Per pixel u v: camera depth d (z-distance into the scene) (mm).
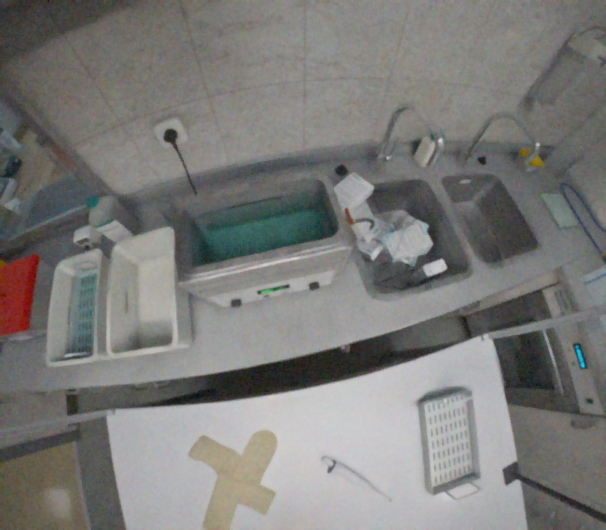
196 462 504
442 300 617
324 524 448
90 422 1167
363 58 469
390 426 550
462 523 426
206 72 426
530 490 783
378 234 828
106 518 921
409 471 501
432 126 443
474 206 971
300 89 531
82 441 1108
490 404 558
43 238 666
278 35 387
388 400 577
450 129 742
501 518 418
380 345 1433
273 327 588
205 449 510
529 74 501
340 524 448
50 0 182
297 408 570
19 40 204
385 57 470
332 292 623
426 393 580
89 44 273
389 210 929
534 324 445
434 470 492
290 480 497
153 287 615
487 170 818
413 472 499
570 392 651
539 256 677
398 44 437
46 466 993
